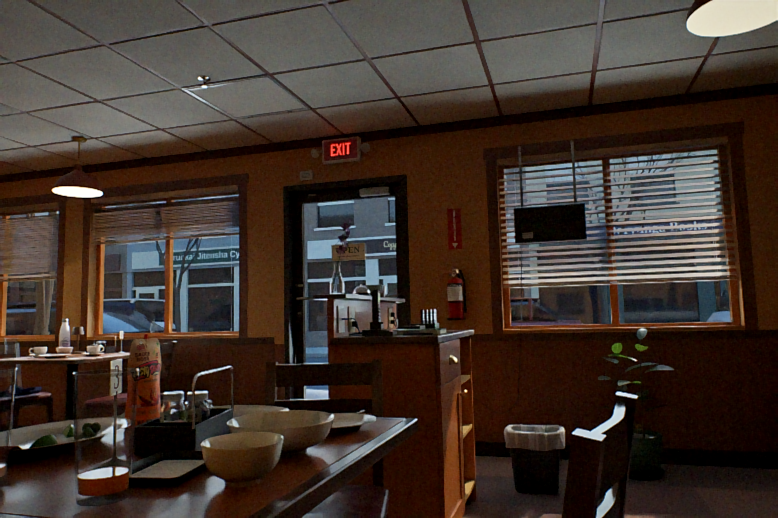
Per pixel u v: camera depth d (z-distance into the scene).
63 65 3.236
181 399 1.100
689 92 3.867
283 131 4.455
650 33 3.028
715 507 2.899
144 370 1.304
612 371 3.876
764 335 3.640
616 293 3.990
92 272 5.206
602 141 4.017
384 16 2.789
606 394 3.874
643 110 3.963
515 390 4.042
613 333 3.890
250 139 4.632
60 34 2.891
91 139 4.537
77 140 4.488
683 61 3.379
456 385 2.599
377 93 3.745
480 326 4.148
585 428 3.893
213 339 4.747
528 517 2.817
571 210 4.012
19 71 3.299
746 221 3.725
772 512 2.811
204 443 0.830
